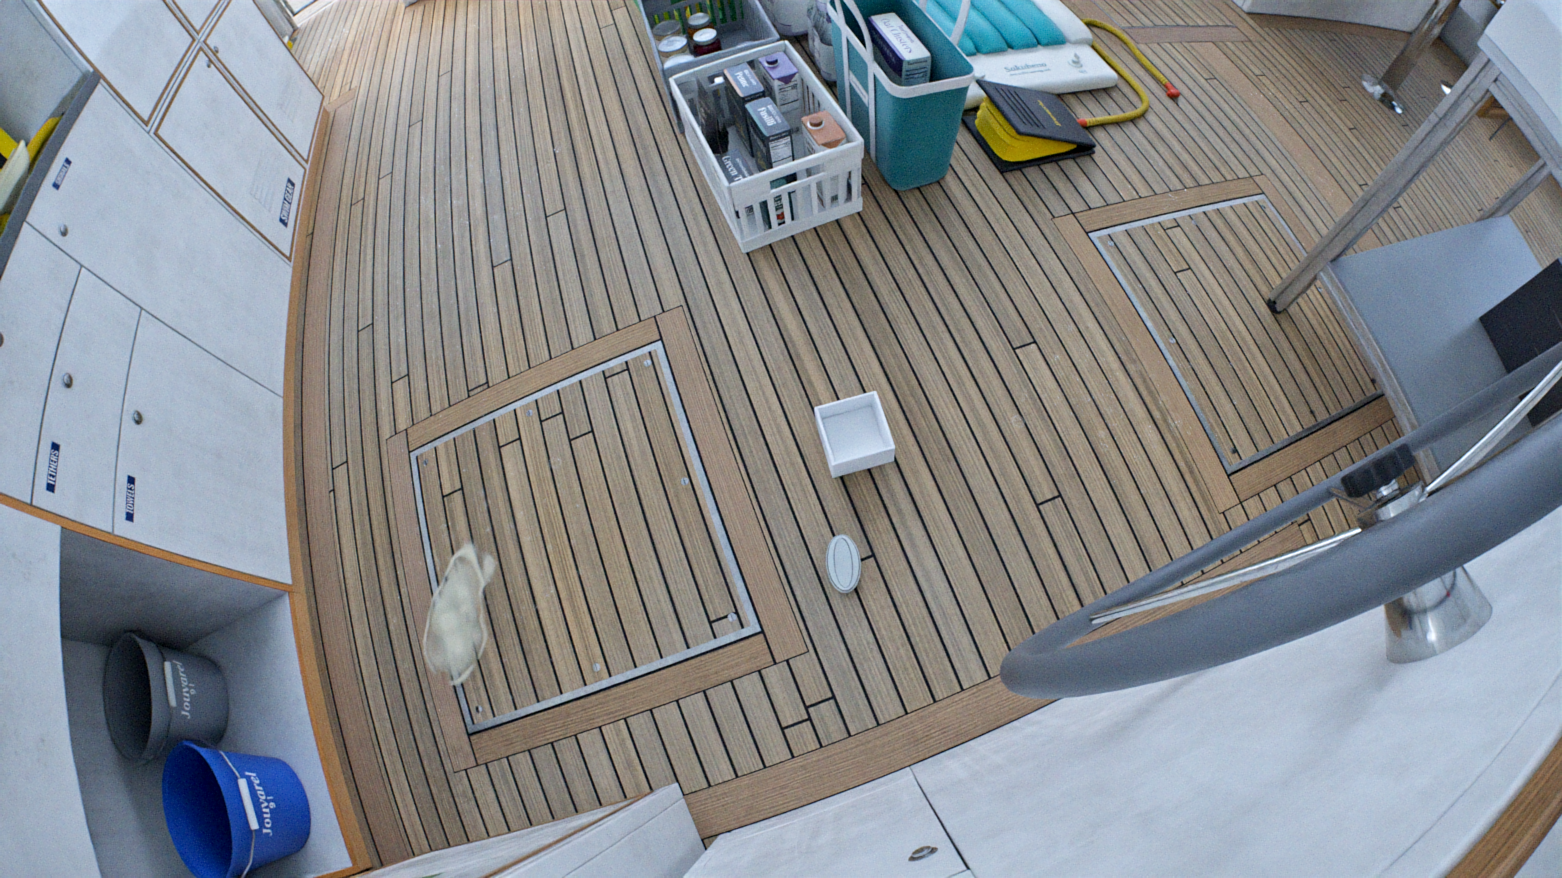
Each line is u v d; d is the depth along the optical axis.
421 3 1.685
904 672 1.051
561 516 1.126
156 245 0.712
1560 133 0.401
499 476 1.148
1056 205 1.300
